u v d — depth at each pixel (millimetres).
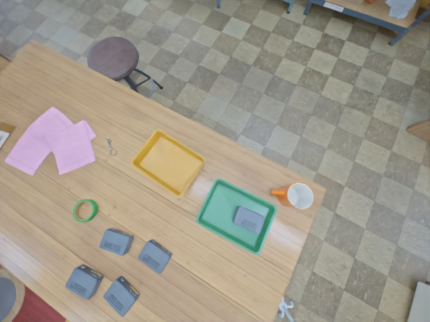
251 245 565
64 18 1851
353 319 1111
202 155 652
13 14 1896
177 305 537
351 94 1499
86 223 608
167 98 1562
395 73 1532
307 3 1769
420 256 1182
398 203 1269
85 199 610
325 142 1404
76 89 746
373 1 1530
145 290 550
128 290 523
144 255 540
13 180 657
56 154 671
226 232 577
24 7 1915
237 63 1624
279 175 622
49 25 1835
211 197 607
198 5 1821
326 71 1565
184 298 540
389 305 1121
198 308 532
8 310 1162
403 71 1534
